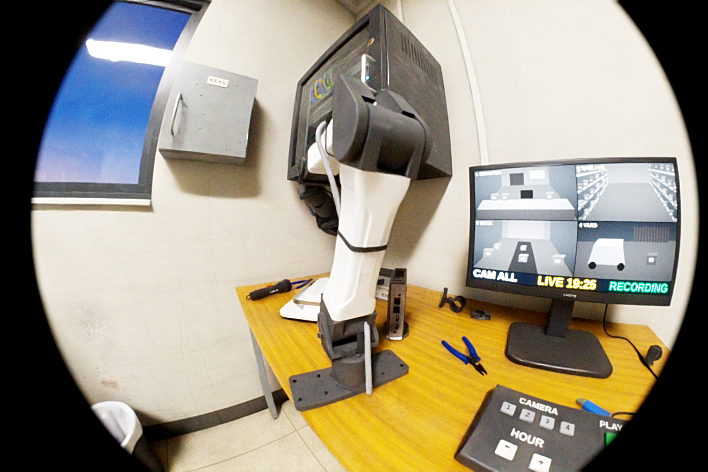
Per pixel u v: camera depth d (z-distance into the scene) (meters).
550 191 0.283
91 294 0.270
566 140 0.365
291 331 0.399
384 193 0.188
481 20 0.480
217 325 0.589
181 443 0.325
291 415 0.662
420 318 0.477
